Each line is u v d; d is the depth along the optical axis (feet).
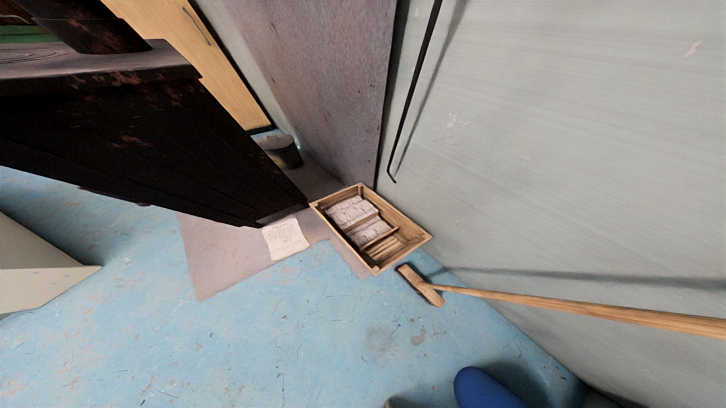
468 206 1.162
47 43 1.107
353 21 0.777
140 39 0.980
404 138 1.172
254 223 2.546
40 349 1.773
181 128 1.063
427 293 1.900
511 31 0.500
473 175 0.954
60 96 0.739
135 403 1.548
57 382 1.623
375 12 0.679
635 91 0.419
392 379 1.681
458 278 2.301
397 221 2.228
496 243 1.210
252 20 1.486
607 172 0.552
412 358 1.784
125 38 0.919
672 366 0.850
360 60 0.901
